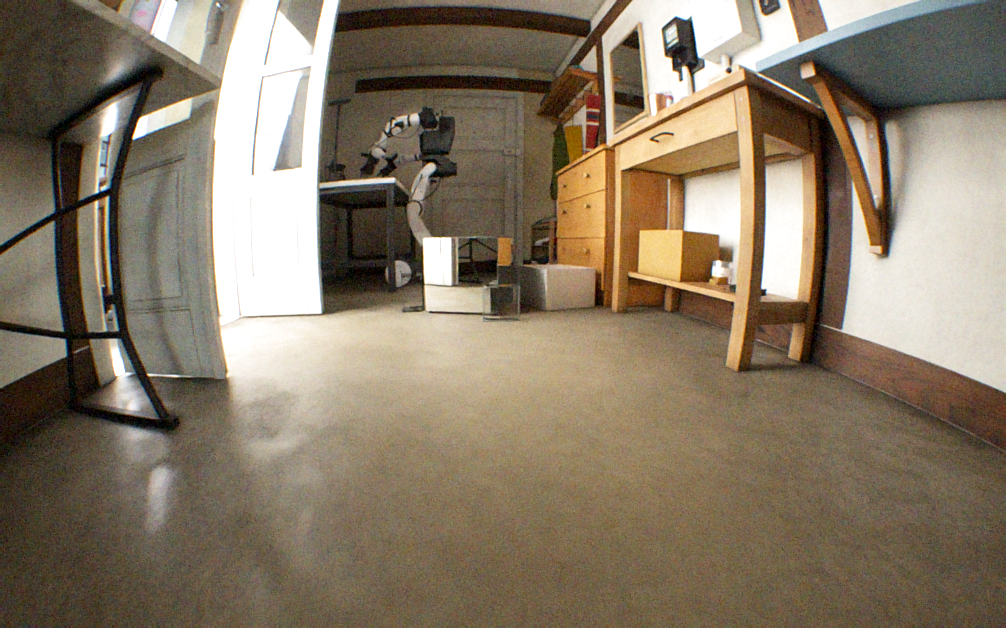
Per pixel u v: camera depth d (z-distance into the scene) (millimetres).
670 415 657
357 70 3123
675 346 1125
